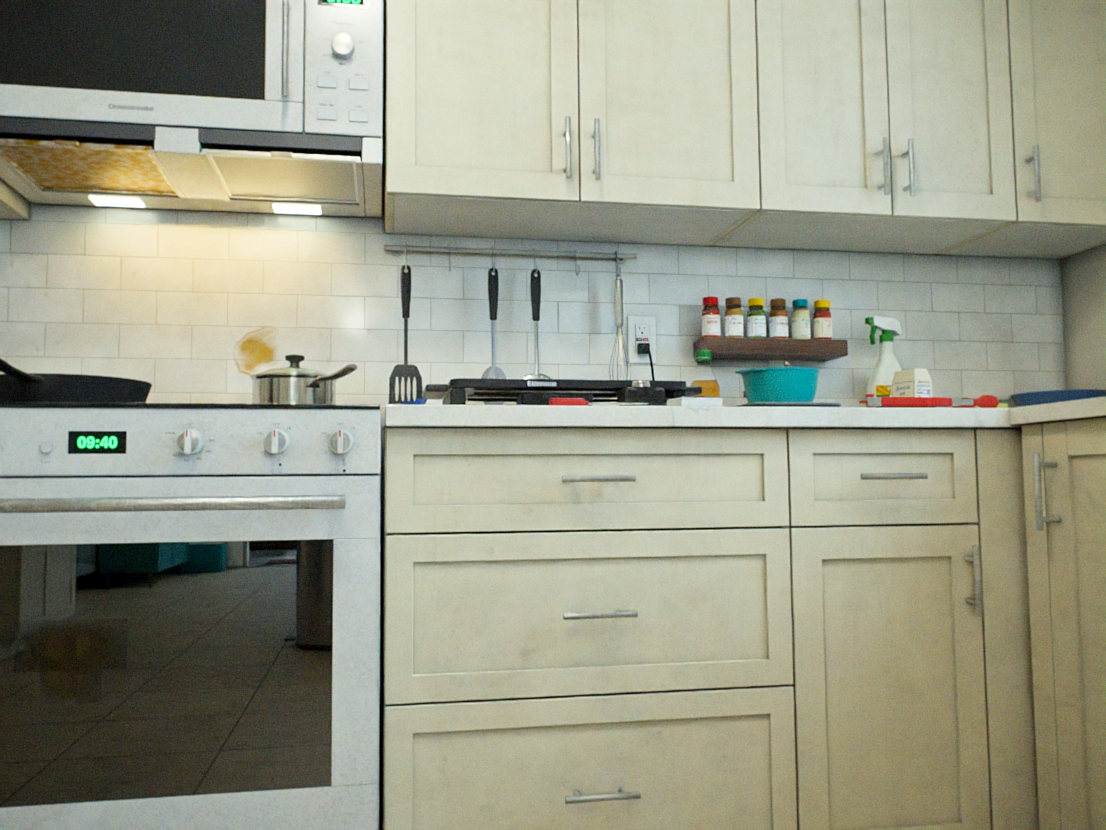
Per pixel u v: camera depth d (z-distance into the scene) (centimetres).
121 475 145.9
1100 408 153.3
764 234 224.2
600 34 200.0
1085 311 243.0
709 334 225.3
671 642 164.8
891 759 170.4
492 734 158.1
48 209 207.3
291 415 150.9
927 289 244.2
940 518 174.9
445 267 222.1
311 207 210.5
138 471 146.2
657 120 201.7
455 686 156.9
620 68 201.1
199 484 147.1
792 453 170.6
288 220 216.4
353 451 152.3
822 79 209.4
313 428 151.4
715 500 168.1
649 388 178.4
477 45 195.8
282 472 150.0
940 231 222.9
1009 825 172.8
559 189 195.9
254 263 214.3
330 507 144.9
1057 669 165.9
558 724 159.5
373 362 217.5
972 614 174.6
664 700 163.0
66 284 206.8
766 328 235.4
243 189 199.8
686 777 163.5
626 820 161.0
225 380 211.3
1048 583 168.2
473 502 160.4
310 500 144.1
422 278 220.9
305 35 181.5
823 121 208.7
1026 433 174.1
